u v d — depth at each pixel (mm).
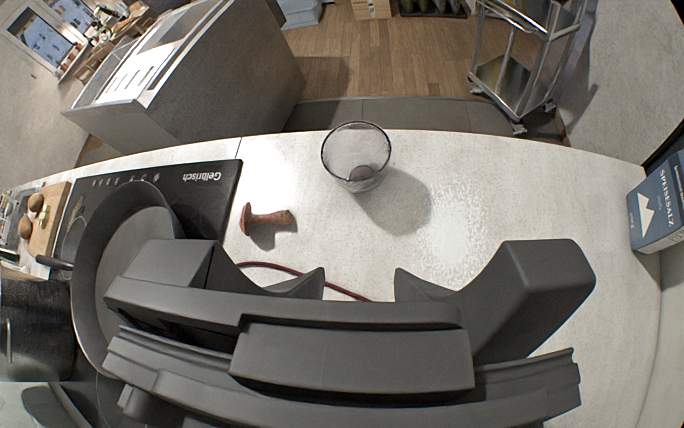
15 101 1740
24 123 1939
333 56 1583
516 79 888
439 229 224
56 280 474
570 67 848
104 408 303
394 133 272
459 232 215
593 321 122
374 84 1382
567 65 861
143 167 438
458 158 235
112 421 289
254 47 1020
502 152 216
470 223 213
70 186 591
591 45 380
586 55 444
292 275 267
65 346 353
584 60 473
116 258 373
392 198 252
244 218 270
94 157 2601
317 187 288
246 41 967
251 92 1118
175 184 373
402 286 116
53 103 2257
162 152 427
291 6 1889
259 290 65
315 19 1746
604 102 427
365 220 256
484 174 219
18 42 1477
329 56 1597
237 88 1037
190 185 358
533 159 198
